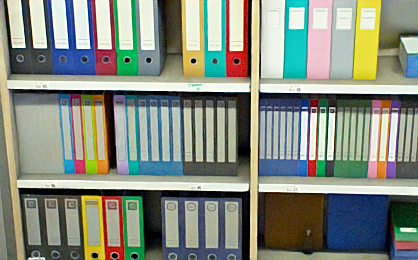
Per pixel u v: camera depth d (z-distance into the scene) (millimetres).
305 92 3344
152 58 3394
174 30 3609
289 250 3826
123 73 3423
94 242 3663
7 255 4078
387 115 3435
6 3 3344
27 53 3413
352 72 3366
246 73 3396
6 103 3429
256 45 3288
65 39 3384
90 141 3531
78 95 3461
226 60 3381
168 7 3575
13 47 3407
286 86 3339
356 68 3360
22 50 3410
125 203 3589
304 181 3517
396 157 3499
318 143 3495
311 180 3524
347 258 3770
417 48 3400
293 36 3326
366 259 3763
